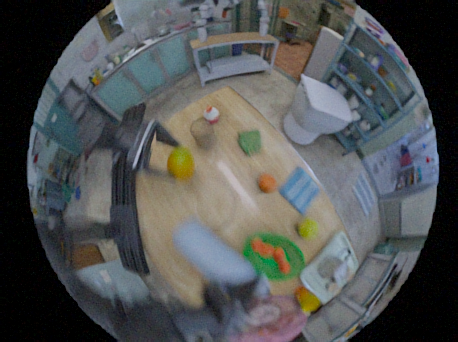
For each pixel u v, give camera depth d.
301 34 2.103
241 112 0.553
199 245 0.189
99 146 0.135
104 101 0.938
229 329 0.065
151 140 0.249
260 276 0.165
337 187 1.191
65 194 0.951
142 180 0.477
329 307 0.599
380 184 1.164
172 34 0.840
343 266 0.260
